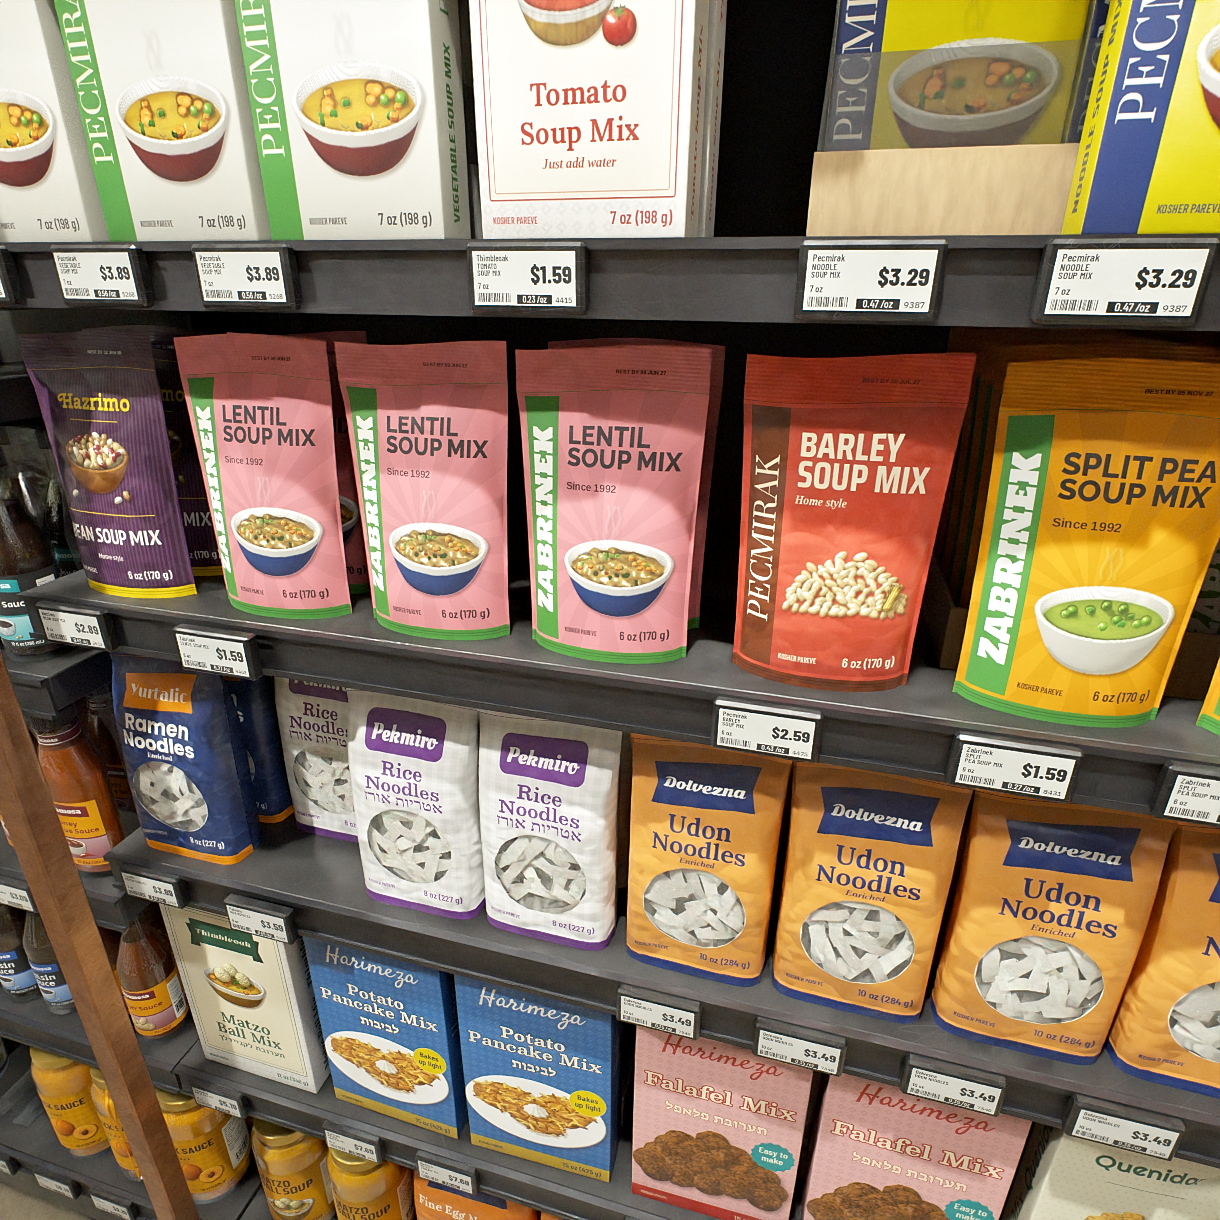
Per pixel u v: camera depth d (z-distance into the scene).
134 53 0.452
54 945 0.717
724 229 0.762
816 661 0.485
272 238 0.474
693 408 0.469
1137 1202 0.582
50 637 0.630
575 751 0.588
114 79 0.462
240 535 0.576
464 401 0.507
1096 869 0.500
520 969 0.647
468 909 0.667
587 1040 0.685
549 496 0.505
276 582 0.579
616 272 0.411
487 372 0.498
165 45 0.445
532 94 0.403
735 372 0.811
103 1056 0.774
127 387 0.576
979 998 0.550
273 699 0.754
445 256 0.432
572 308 0.414
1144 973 0.521
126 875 0.732
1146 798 0.442
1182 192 0.347
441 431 0.514
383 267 0.445
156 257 0.482
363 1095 0.818
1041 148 0.393
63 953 0.718
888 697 0.484
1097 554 0.424
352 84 0.425
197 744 0.680
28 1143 1.103
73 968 0.723
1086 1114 0.528
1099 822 0.502
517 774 0.602
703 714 0.502
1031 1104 0.553
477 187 0.483
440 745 0.616
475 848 0.653
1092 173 0.354
